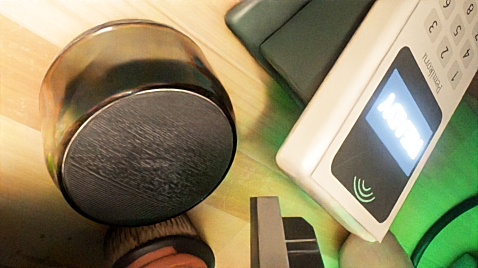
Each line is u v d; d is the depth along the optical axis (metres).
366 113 0.174
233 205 0.305
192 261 0.249
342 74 0.176
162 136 0.169
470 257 0.484
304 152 0.165
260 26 0.225
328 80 0.179
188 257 0.249
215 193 0.292
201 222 0.301
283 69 0.209
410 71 0.187
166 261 0.241
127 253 0.241
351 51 0.181
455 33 0.205
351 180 0.178
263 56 0.236
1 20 0.189
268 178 0.304
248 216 0.317
